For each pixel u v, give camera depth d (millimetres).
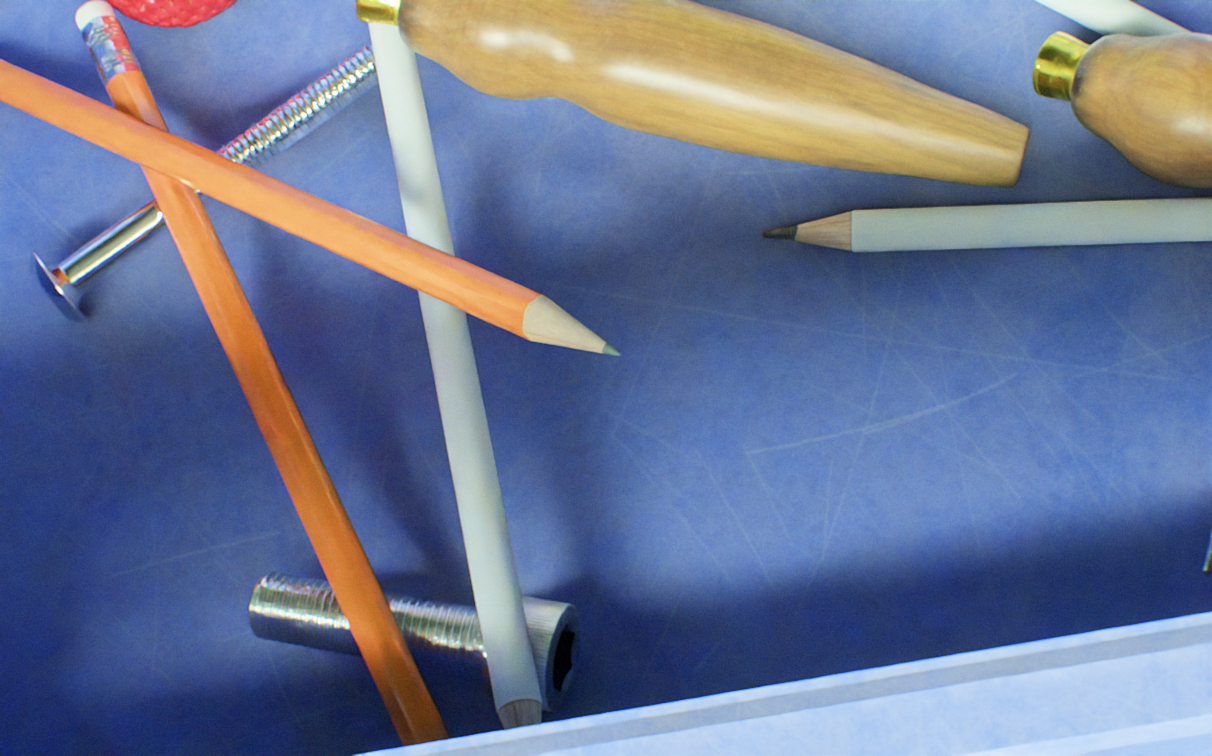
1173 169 379
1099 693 226
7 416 420
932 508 381
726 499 388
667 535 388
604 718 234
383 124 429
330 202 382
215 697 392
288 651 392
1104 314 388
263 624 383
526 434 399
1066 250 394
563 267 410
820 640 376
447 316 388
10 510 412
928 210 394
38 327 426
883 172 399
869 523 382
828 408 391
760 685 375
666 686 378
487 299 357
